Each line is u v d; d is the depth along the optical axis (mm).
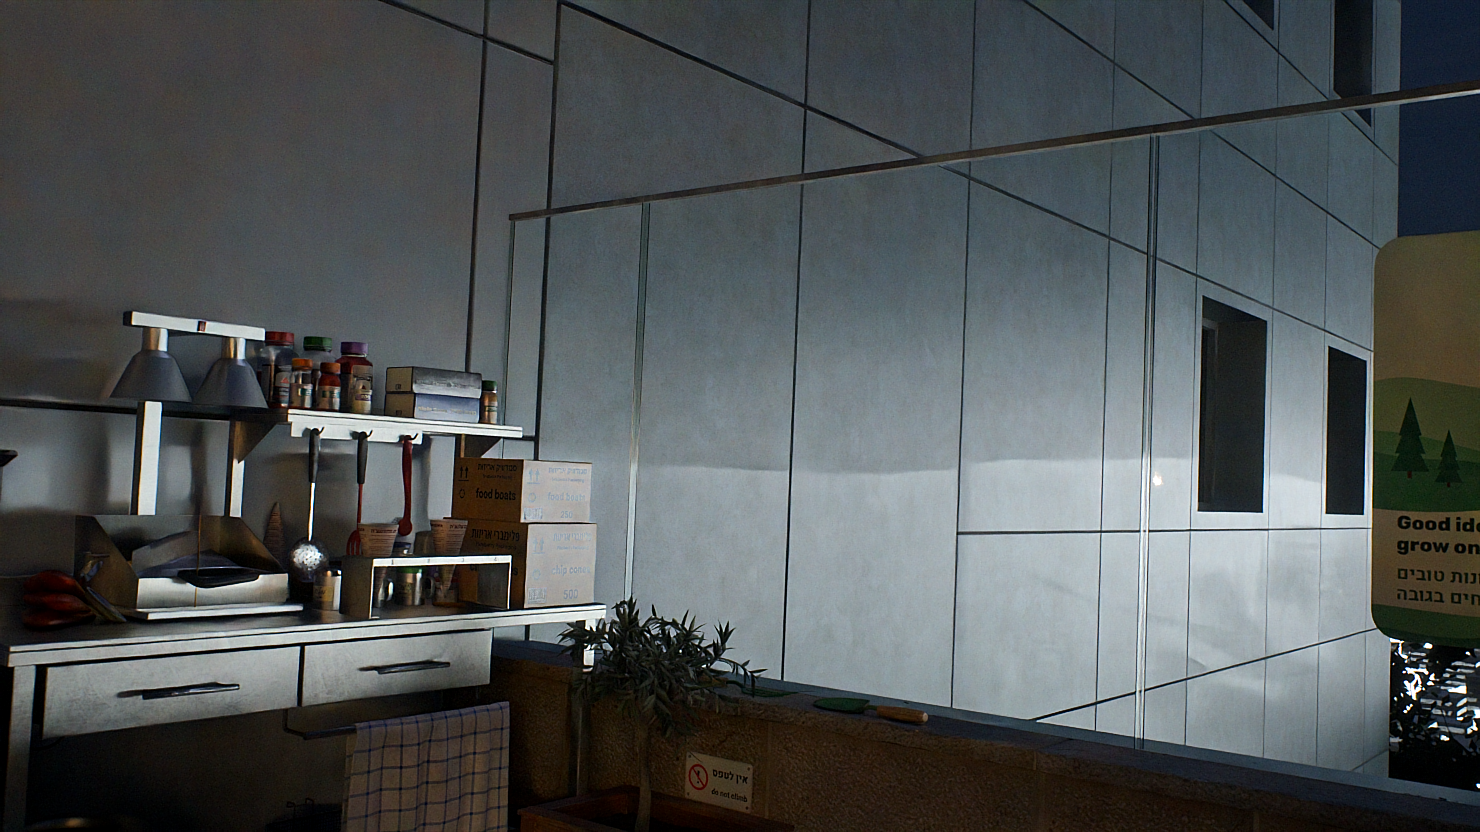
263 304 3210
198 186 3077
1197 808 2346
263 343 3210
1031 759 2523
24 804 2171
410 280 3557
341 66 3385
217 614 2599
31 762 2783
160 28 3004
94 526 2656
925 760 2696
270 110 3225
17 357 2760
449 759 2788
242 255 3166
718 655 2879
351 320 3409
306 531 3305
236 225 3154
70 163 2846
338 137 3378
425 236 3597
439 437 3635
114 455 2922
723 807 3015
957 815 2642
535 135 3916
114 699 2276
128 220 2946
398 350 3526
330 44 3359
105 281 2906
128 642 2291
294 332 3278
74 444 2853
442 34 3642
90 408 2900
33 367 2786
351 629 2651
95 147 2888
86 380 2873
